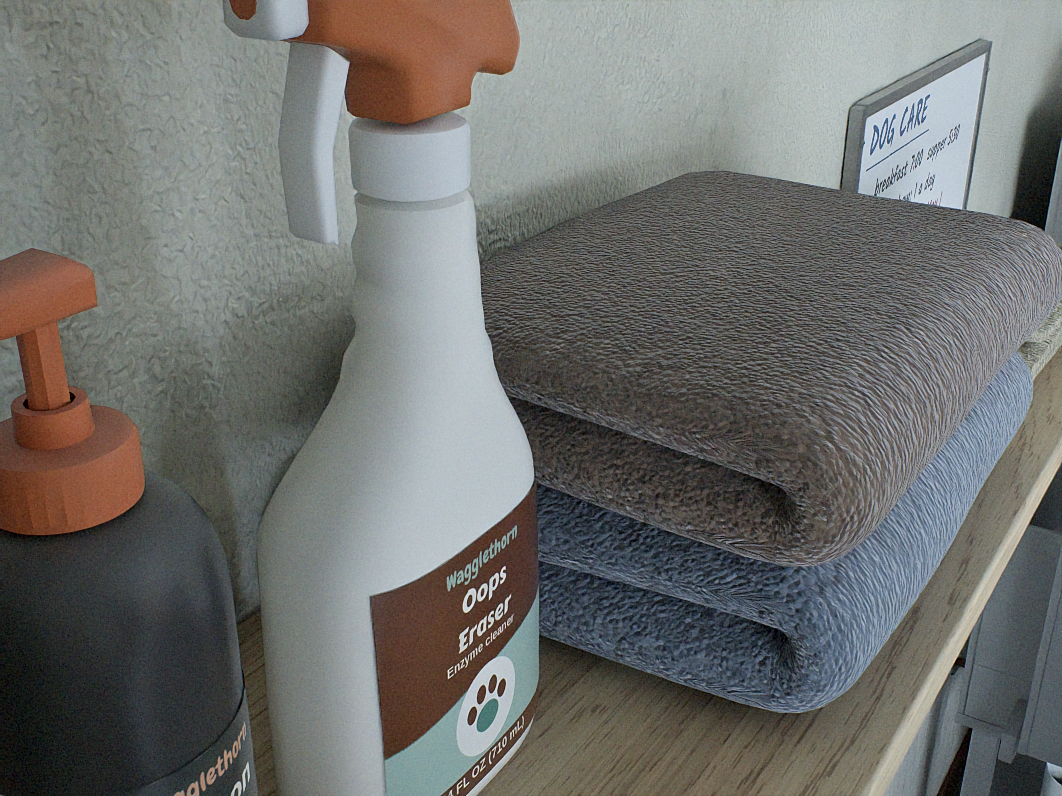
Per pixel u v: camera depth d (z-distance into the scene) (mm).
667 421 423
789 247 550
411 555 359
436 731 390
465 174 356
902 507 494
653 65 731
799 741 456
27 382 265
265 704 475
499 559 397
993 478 640
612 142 710
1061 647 1727
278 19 291
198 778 290
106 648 263
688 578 460
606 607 485
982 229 586
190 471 482
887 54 1105
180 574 275
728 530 423
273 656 377
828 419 406
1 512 265
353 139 349
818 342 448
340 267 531
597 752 451
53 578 261
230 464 501
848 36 1007
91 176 411
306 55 314
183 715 281
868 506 404
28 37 380
